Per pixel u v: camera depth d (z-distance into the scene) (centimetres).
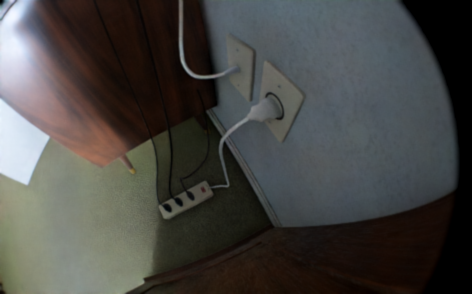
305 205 27.9
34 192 80.5
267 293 11.8
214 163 66.1
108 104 32.4
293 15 9.8
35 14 6.6
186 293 22.9
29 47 10.6
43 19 8.7
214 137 70.0
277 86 19.3
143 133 46.7
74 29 14.6
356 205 13.8
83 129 33.7
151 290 33.6
